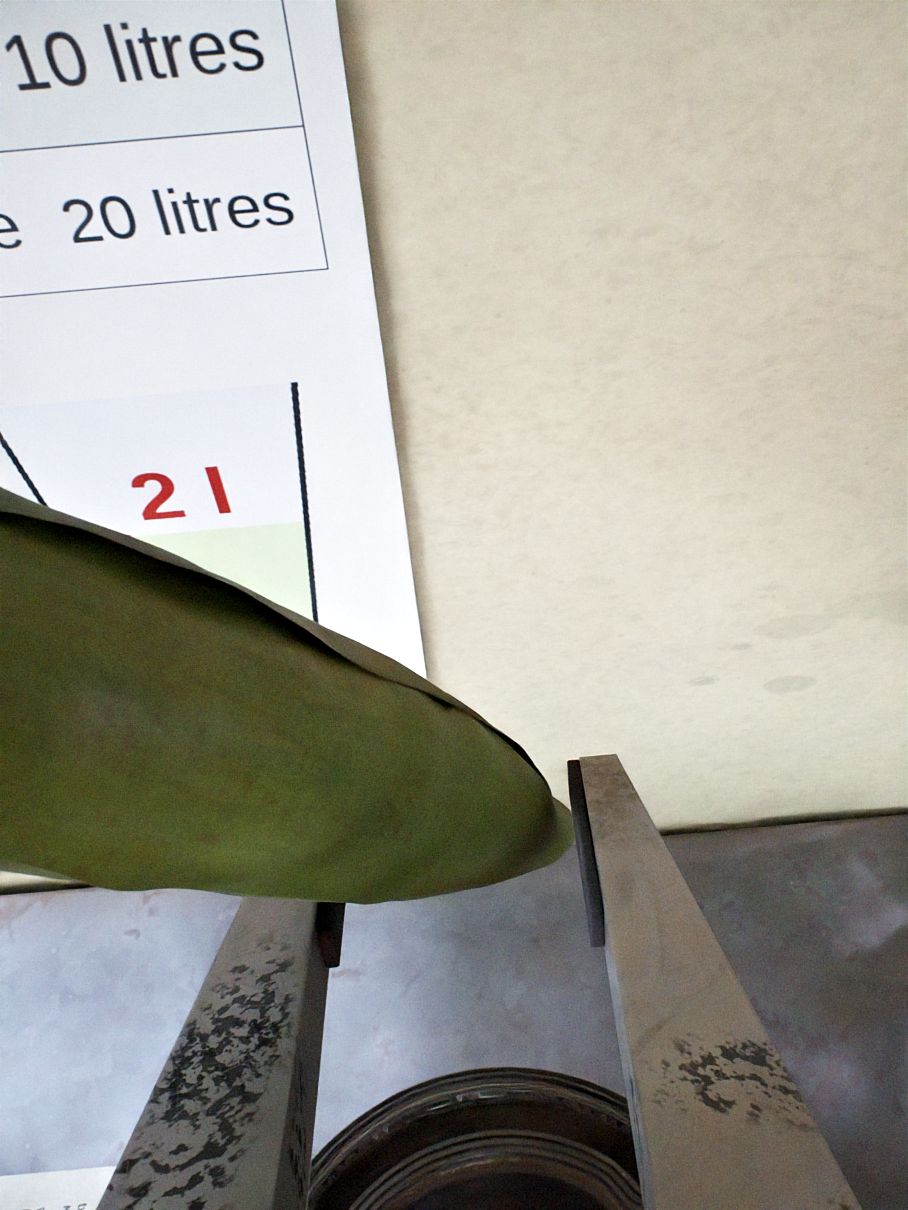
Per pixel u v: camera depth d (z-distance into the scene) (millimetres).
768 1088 117
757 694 358
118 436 249
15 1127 361
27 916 411
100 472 257
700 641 333
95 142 196
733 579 311
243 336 230
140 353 232
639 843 153
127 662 86
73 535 88
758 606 321
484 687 343
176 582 97
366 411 248
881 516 295
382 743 114
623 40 193
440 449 264
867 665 349
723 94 201
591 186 214
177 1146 118
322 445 255
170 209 207
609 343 243
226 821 99
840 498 288
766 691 357
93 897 415
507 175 211
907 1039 364
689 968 133
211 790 95
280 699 100
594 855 154
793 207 221
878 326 245
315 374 239
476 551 294
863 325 245
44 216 206
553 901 404
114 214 207
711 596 316
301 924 146
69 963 398
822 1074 359
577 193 215
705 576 309
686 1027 125
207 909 409
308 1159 130
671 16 190
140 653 87
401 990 385
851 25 194
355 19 187
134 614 88
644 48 194
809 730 377
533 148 207
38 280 217
